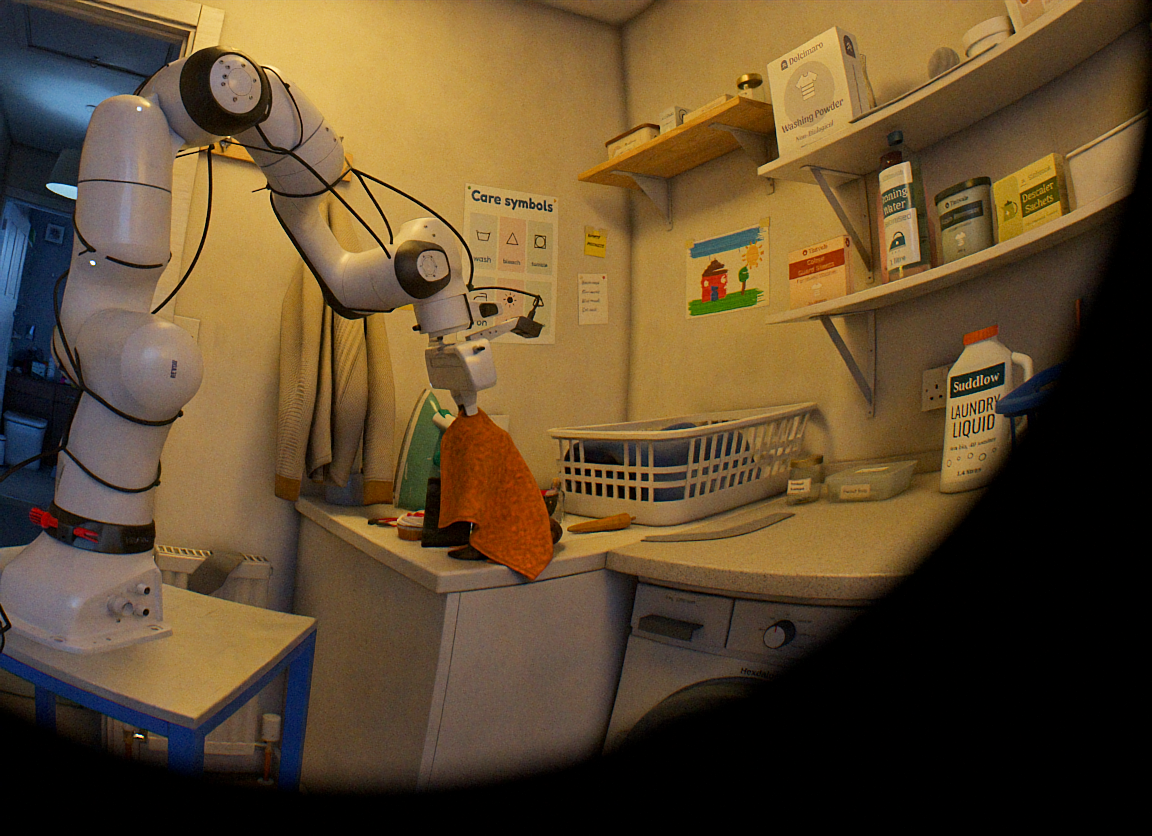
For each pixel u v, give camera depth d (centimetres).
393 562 85.9
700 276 163.2
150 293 75.9
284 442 118.8
